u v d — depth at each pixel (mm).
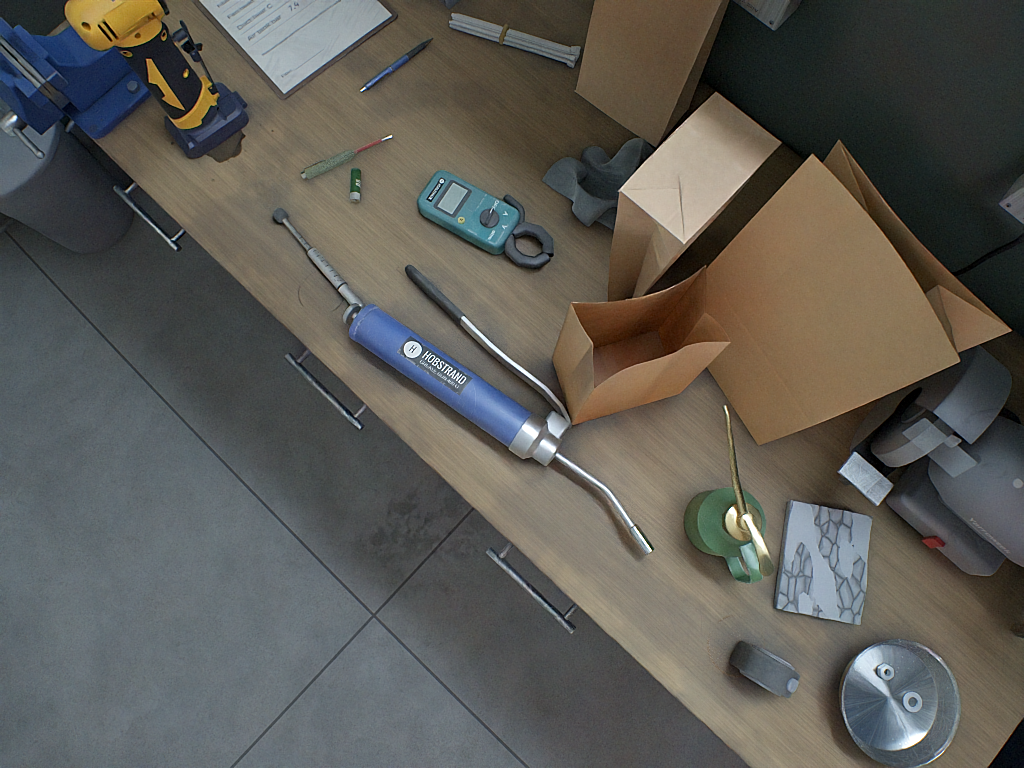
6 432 1802
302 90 998
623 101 946
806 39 820
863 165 910
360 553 1735
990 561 801
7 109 1503
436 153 975
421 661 1680
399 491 1767
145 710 1656
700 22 760
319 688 1667
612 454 885
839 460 882
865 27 749
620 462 883
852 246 589
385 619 1701
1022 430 719
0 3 1500
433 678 1672
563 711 1655
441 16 1024
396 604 1709
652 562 857
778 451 885
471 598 1711
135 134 985
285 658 1682
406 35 1017
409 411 898
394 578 1722
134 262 1902
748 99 974
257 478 1775
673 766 1627
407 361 859
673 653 834
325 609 1707
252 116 990
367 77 1002
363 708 1657
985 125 731
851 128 876
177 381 1830
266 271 939
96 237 1833
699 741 1639
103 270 1897
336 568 1727
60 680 1670
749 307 750
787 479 878
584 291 931
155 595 1714
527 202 959
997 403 675
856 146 894
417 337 873
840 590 833
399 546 1738
